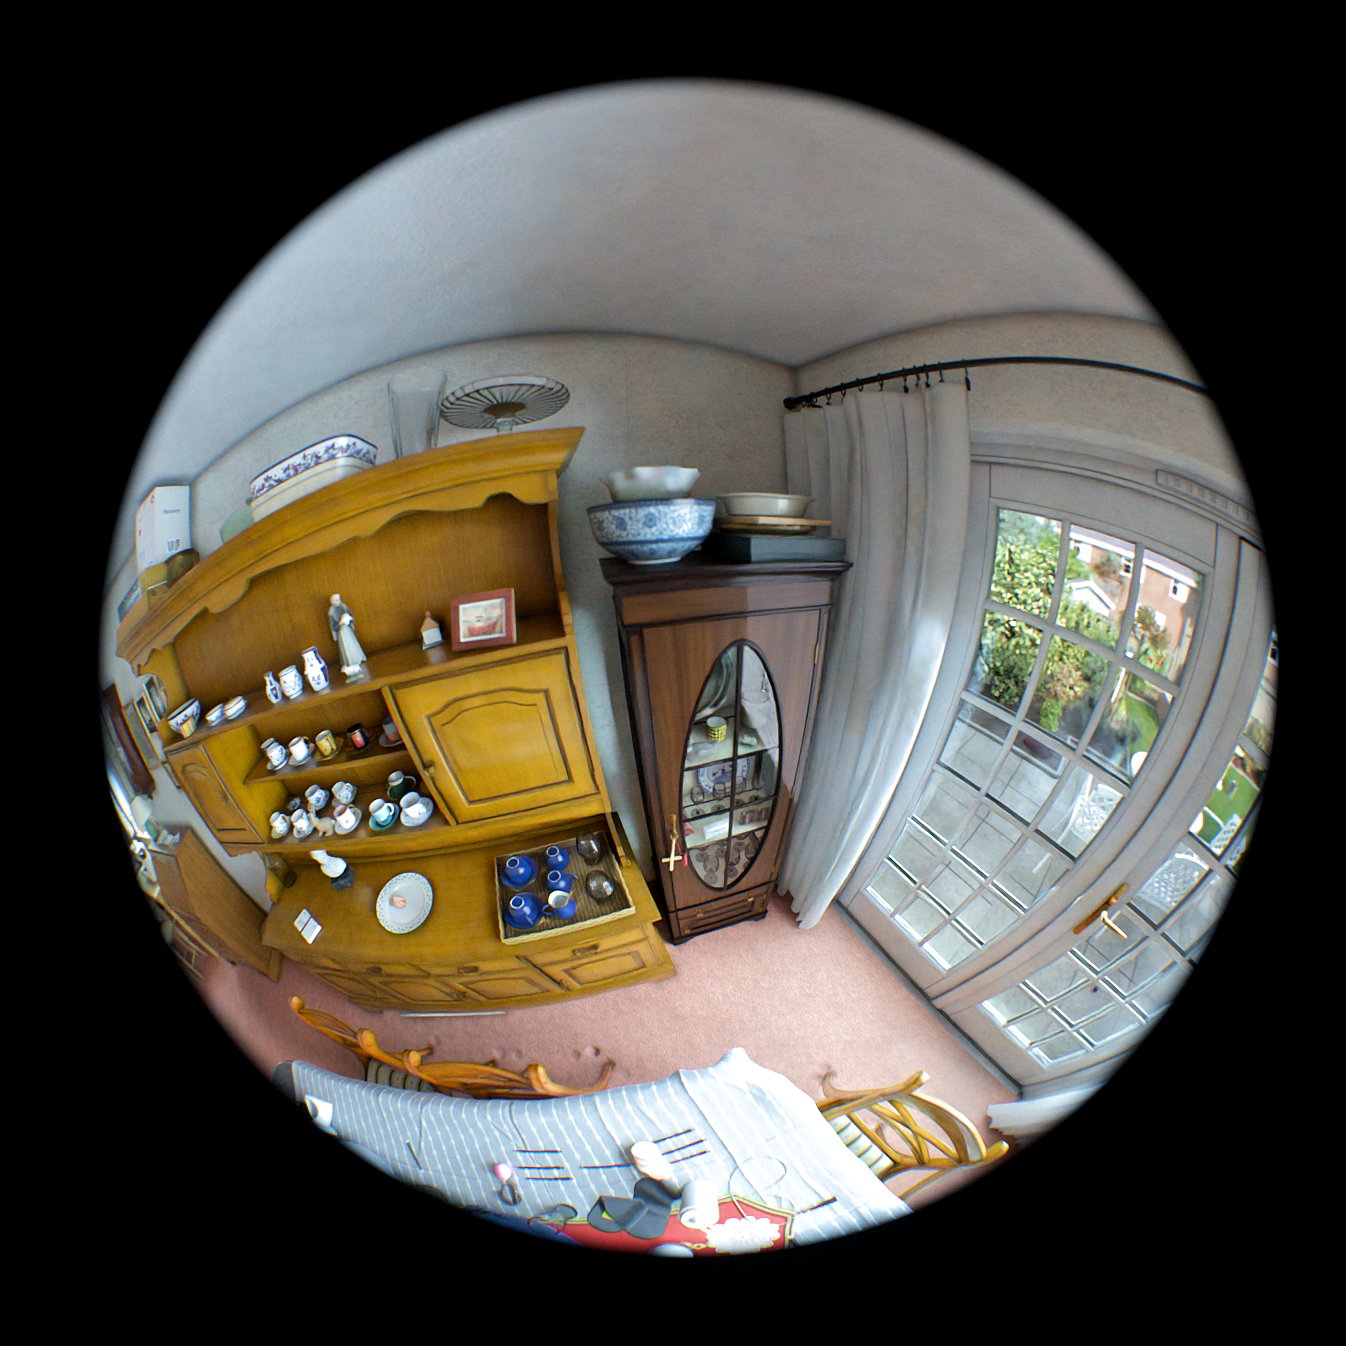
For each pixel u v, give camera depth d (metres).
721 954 1.238
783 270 0.337
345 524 0.361
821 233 0.201
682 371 0.735
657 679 0.690
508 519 0.716
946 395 0.392
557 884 0.856
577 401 0.674
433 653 0.605
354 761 0.561
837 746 1.058
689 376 0.749
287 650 0.500
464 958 0.596
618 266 0.329
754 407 0.861
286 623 0.479
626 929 0.783
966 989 0.588
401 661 0.573
